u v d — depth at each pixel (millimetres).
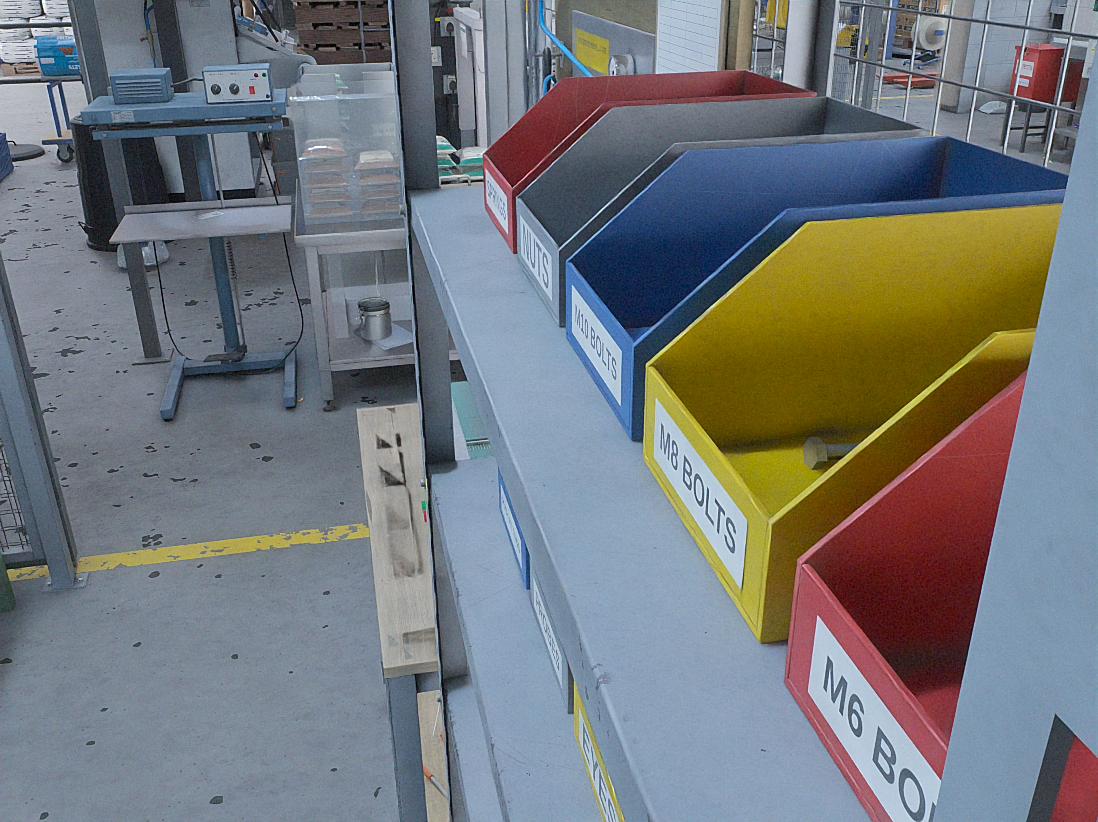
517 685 782
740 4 1023
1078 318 92
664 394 435
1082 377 92
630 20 1381
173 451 3502
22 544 2720
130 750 2230
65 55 7610
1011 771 109
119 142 3891
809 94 775
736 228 610
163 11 5545
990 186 578
